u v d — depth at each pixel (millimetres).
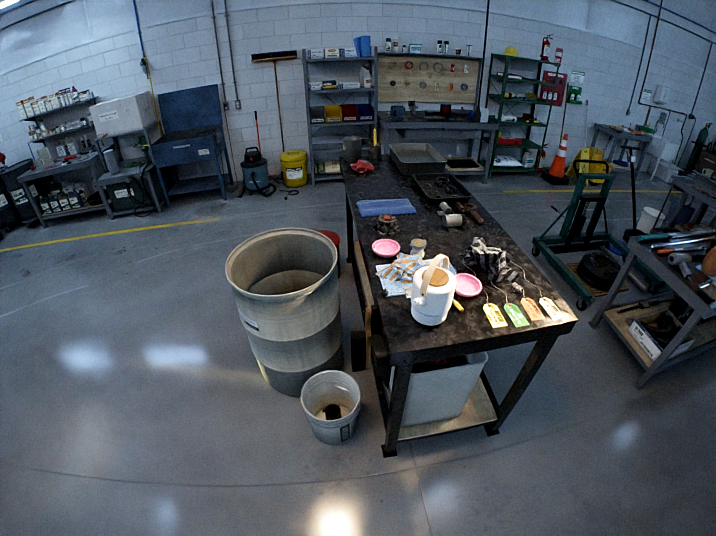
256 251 1855
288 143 4550
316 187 4456
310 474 1557
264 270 1961
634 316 2094
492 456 1588
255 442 1698
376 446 1688
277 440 1715
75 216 4172
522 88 4382
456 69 4119
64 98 3487
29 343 2164
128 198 3937
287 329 1550
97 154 3663
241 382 2031
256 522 1334
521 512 1316
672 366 1887
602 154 4543
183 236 3528
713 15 3472
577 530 1184
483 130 4742
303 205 4027
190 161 3831
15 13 2591
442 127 3944
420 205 1828
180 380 2017
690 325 1411
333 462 1615
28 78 3162
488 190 4360
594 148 5119
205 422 1781
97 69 3390
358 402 1540
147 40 3341
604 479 1367
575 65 4173
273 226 3634
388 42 3757
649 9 3543
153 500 1360
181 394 1929
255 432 1750
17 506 1142
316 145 4201
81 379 1942
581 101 4461
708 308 1281
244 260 1800
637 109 4676
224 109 3984
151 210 4131
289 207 3995
